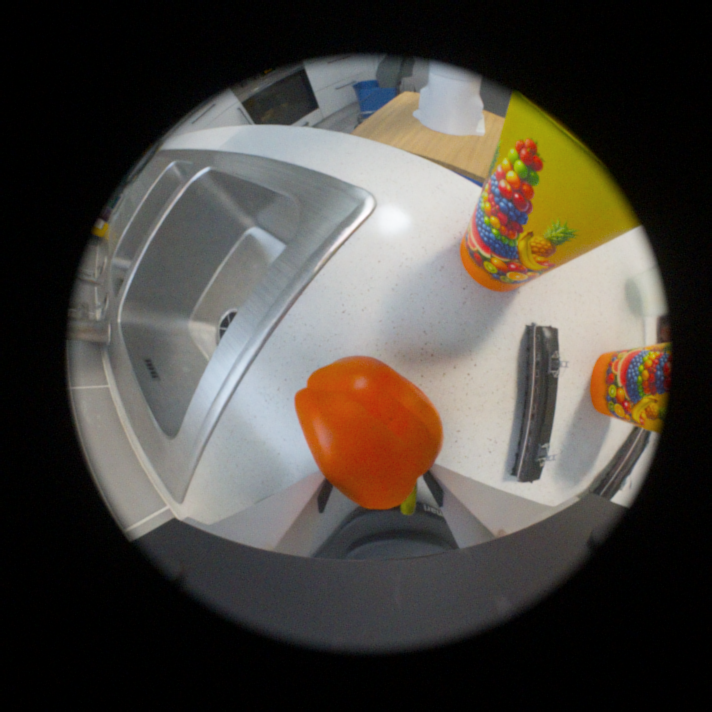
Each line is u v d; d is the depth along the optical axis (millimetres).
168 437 181
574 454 121
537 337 118
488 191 73
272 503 58
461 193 144
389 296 149
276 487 157
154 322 302
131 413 197
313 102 815
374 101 812
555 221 50
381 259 151
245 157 179
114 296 232
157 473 184
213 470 168
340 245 155
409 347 146
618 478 83
